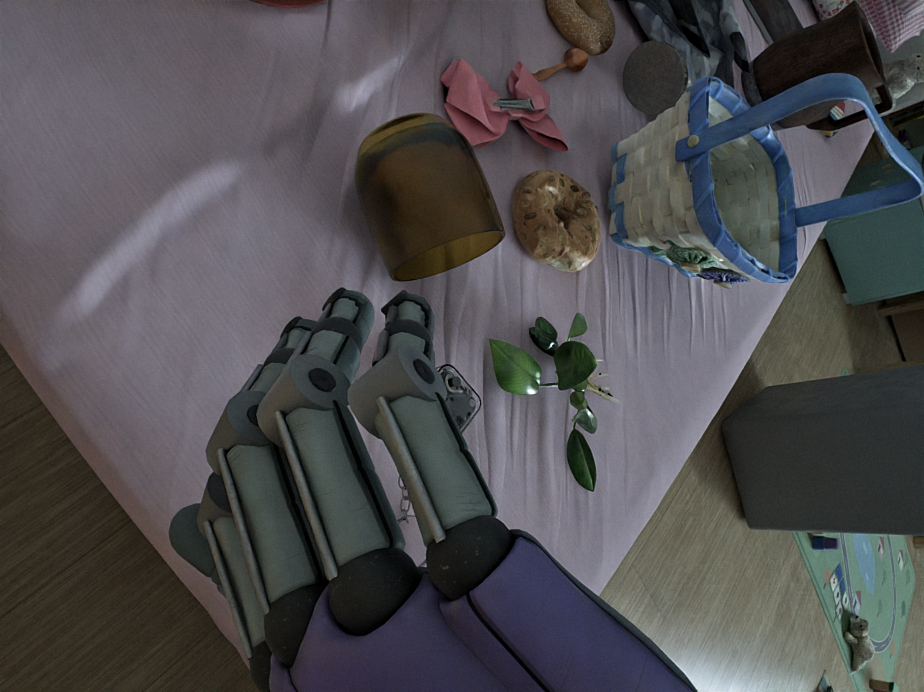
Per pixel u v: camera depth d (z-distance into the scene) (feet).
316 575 0.354
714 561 4.948
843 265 7.810
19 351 0.863
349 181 1.201
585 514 1.462
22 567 2.095
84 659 2.166
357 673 0.296
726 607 4.968
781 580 5.668
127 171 0.933
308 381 0.375
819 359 7.126
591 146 1.743
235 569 0.416
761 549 5.491
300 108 1.138
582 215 1.534
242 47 1.095
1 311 0.824
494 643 0.277
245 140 1.055
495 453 1.319
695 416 1.857
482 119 1.394
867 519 4.390
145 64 0.978
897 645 7.730
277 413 0.369
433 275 1.297
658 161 1.520
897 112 11.544
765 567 5.494
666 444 1.731
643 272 1.798
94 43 0.928
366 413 0.342
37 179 0.849
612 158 1.710
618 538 1.534
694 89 1.442
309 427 0.360
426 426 0.327
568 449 1.441
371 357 1.163
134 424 0.896
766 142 1.718
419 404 0.334
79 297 0.853
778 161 1.766
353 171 1.212
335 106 1.200
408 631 0.294
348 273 1.162
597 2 1.789
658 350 1.782
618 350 1.642
